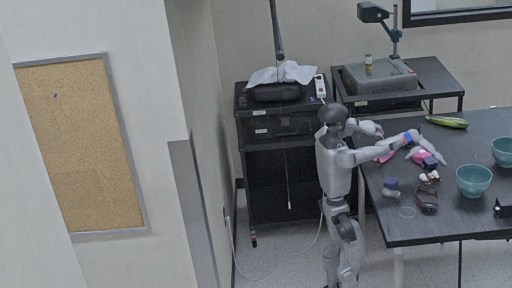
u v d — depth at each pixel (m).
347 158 2.473
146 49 2.058
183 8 2.438
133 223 2.429
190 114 2.348
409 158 2.812
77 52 2.058
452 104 4.009
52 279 0.813
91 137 2.219
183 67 2.281
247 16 3.676
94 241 2.492
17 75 2.085
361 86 3.309
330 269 3.099
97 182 2.323
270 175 3.950
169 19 2.055
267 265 3.506
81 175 2.306
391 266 3.371
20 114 0.765
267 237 3.758
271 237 3.753
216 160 3.148
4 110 0.719
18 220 0.727
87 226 2.435
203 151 2.640
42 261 0.786
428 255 3.419
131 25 2.012
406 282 3.235
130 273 2.587
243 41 3.760
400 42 3.776
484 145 2.842
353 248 2.737
